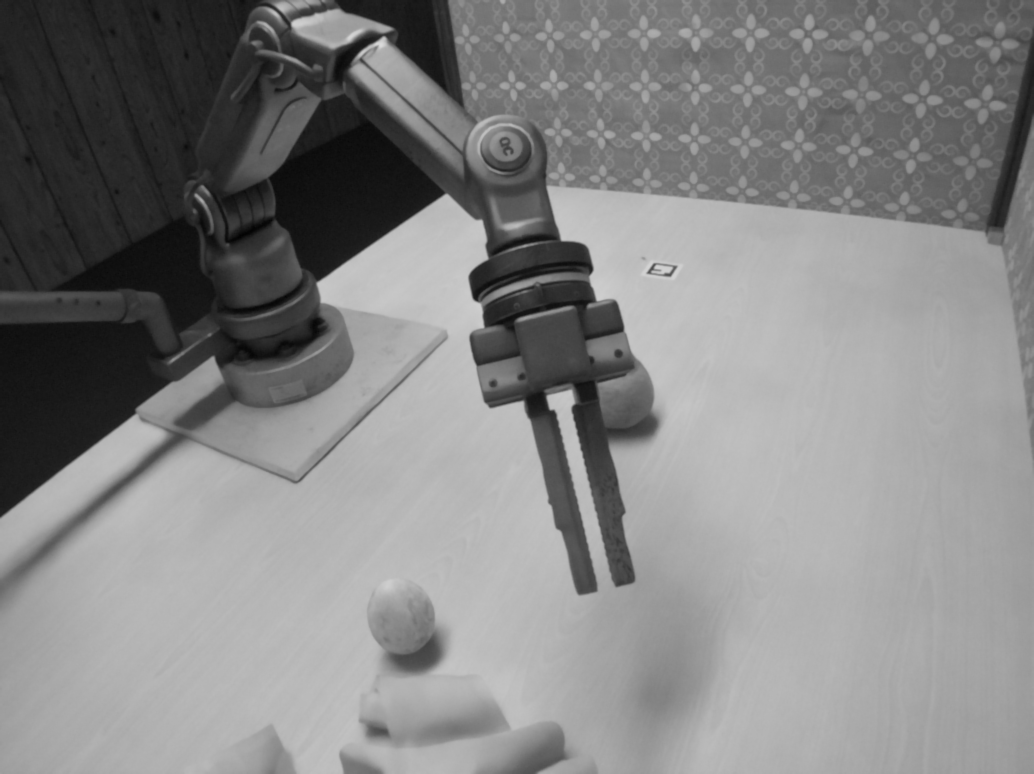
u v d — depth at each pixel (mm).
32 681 455
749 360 677
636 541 508
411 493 580
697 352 699
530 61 1034
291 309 657
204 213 592
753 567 474
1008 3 687
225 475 628
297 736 408
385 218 3353
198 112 3792
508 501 559
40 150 3024
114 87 3294
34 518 606
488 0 1006
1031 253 647
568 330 323
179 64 3605
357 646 460
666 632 441
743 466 557
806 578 460
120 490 627
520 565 503
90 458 675
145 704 435
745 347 696
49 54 2948
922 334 676
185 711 429
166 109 3600
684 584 470
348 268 976
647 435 604
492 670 434
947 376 616
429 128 402
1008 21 698
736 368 669
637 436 605
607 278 854
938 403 587
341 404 677
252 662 457
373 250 1018
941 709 368
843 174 902
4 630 497
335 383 710
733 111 928
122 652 472
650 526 518
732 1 843
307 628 477
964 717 361
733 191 997
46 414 2261
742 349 694
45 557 562
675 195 1048
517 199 356
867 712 375
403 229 1072
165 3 3432
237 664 457
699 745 376
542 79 1042
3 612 512
